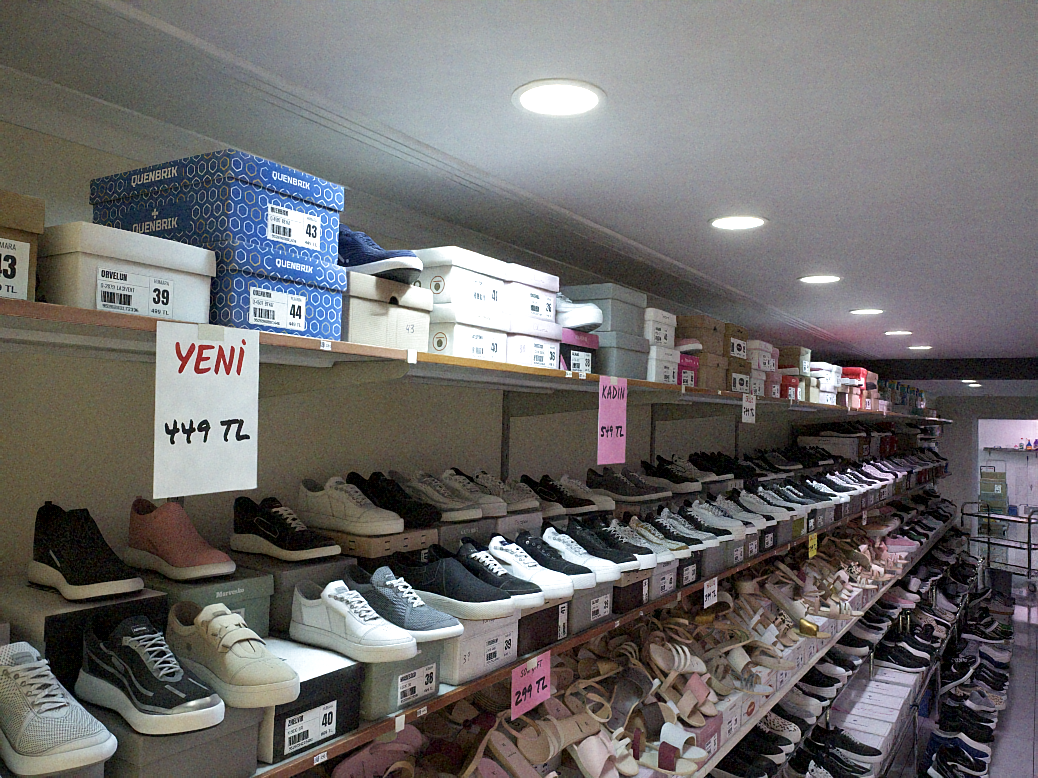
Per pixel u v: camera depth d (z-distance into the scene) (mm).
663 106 1436
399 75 1336
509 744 1817
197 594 1291
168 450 980
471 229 2426
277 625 1447
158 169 1180
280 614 1444
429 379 2070
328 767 1631
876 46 1187
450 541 1844
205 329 1022
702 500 3045
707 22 1130
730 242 2503
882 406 5978
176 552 1354
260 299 1129
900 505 6818
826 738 3414
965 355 6091
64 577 1223
